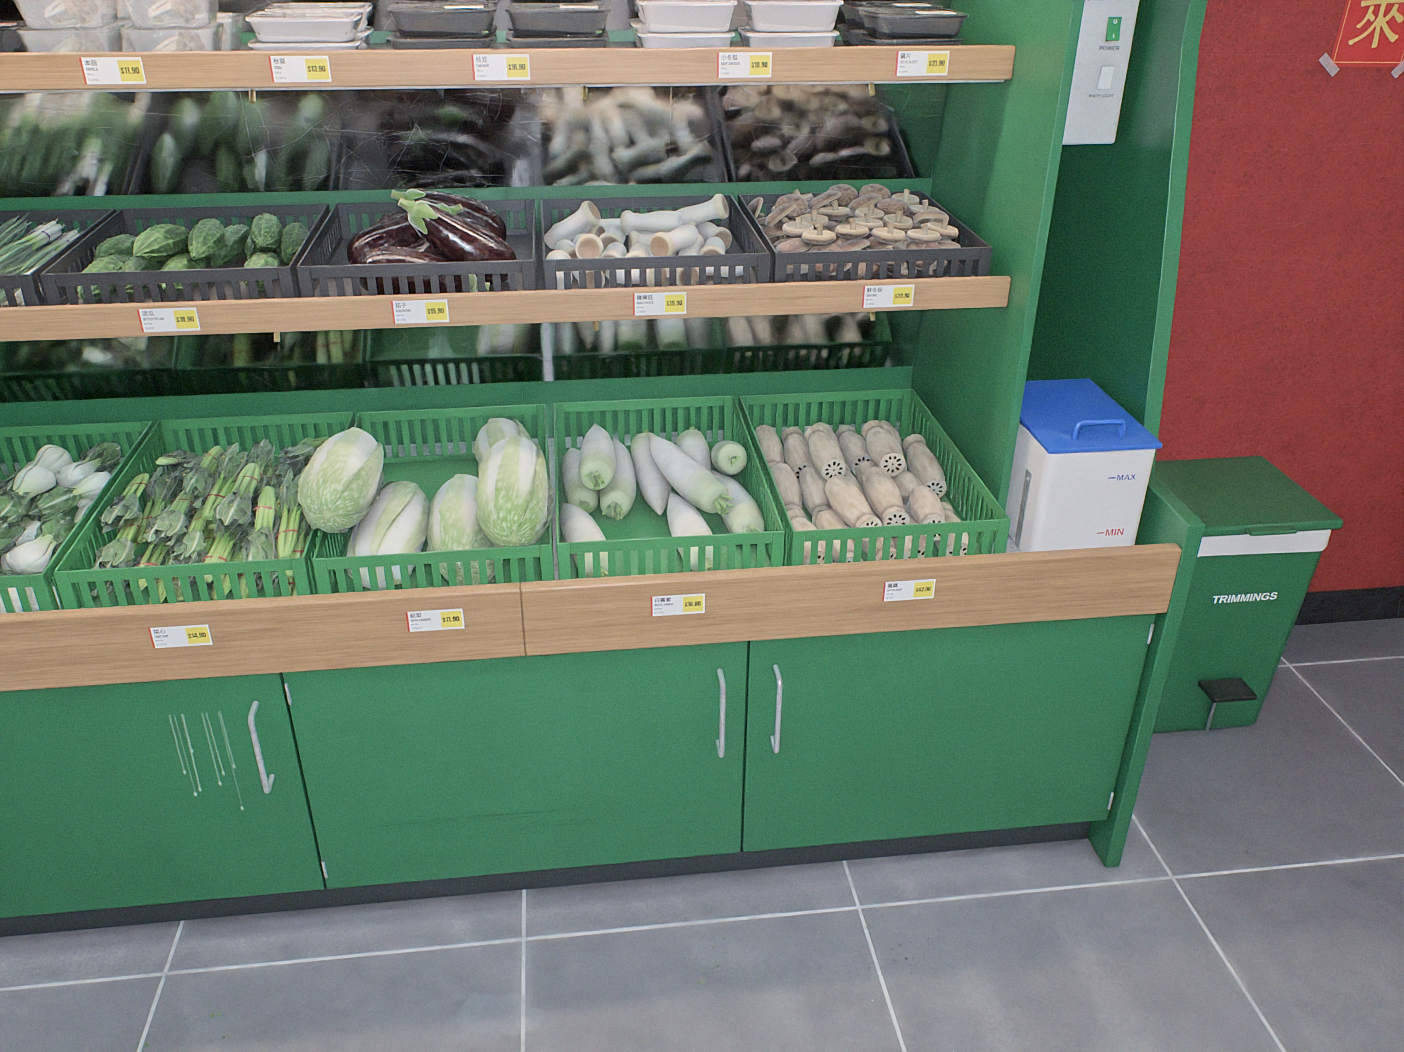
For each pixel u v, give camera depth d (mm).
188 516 1928
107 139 2004
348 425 2182
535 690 1876
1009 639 1951
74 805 1870
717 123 2120
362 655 1776
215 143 2032
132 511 1879
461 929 2084
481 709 1881
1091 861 2242
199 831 1928
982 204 1995
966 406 2129
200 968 2006
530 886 2165
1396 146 2374
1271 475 2500
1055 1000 1962
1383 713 2651
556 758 1950
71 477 2064
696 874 2204
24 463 2198
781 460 2237
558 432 2313
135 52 1665
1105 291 2094
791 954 2041
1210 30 2212
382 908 2125
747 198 2199
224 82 1696
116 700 1784
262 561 1747
